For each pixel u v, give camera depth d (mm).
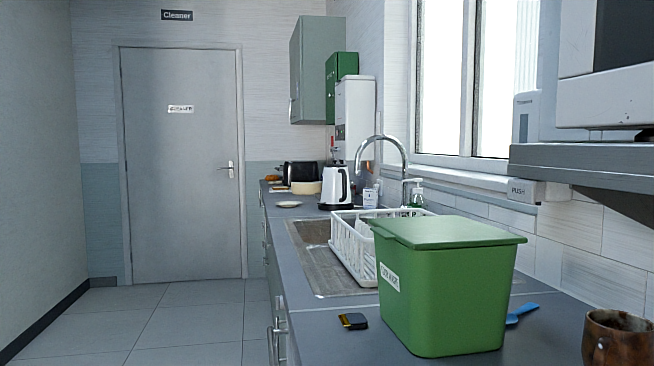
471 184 1315
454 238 641
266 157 3803
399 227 725
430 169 1696
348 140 2285
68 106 3340
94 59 3480
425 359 648
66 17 3345
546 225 986
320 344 698
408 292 646
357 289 950
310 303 876
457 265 627
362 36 2570
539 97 862
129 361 2421
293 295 922
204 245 3794
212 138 3709
